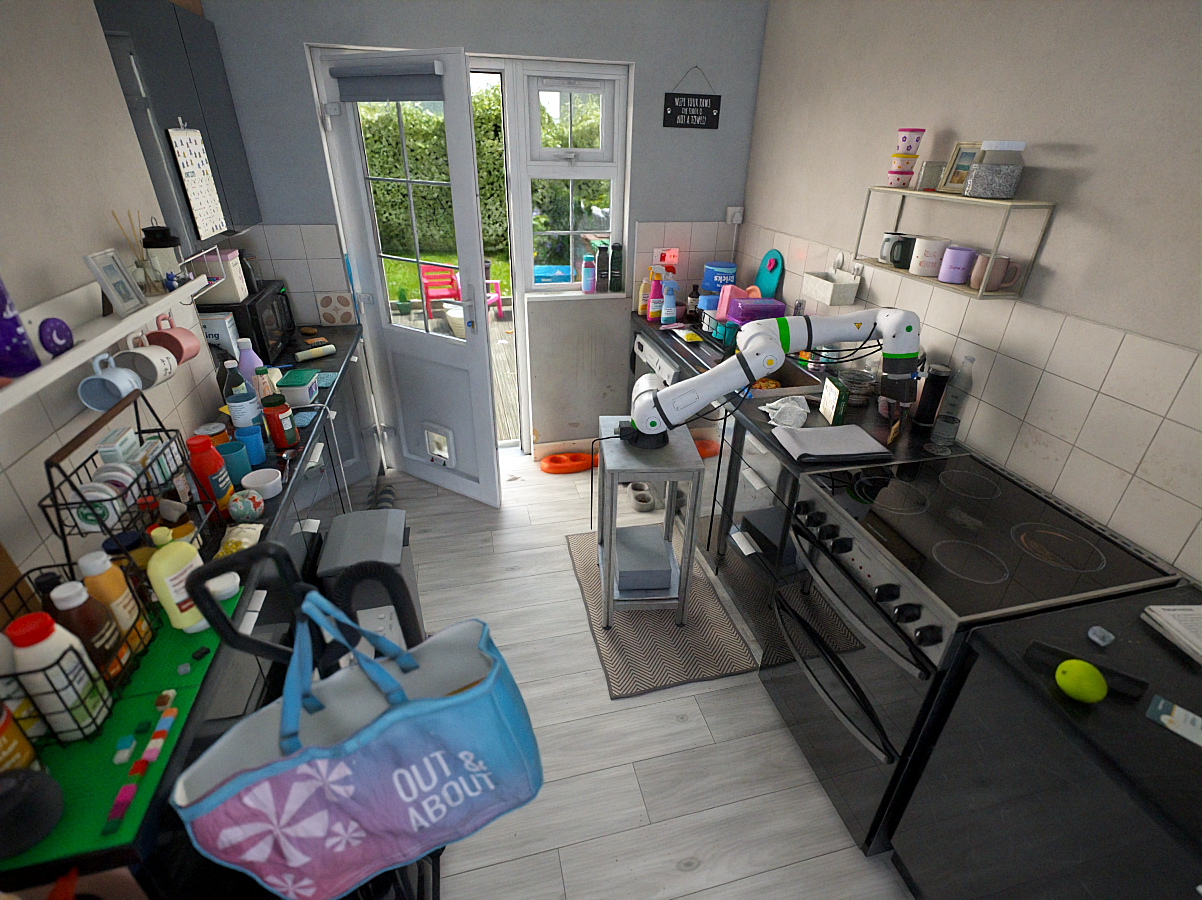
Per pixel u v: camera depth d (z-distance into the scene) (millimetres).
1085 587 1247
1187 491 1282
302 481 1732
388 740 868
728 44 2743
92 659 929
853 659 1532
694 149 2927
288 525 1568
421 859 1455
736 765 1832
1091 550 1364
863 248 2234
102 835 777
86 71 1350
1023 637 1134
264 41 2325
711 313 2790
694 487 2015
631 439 2112
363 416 2815
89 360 1247
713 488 2402
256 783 841
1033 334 1594
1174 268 1272
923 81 1882
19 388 904
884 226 2114
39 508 1064
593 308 3176
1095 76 1389
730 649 2244
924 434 1931
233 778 835
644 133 2834
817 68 2400
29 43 1169
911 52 1918
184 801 874
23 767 769
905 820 1432
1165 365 1300
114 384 1180
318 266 2746
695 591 2530
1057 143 1490
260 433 1626
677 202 3029
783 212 2748
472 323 2590
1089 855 982
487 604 2438
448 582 2552
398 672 1030
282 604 1463
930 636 1209
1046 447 1589
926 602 1223
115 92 1462
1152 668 1073
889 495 1559
